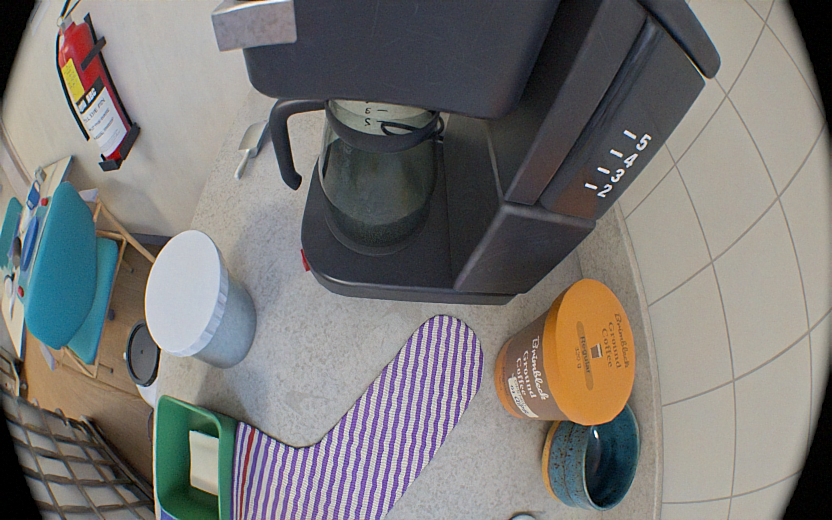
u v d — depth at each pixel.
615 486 0.186
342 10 0.086
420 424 0.258
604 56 0.083
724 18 0.072
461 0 0.083
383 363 0.282
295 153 0.375
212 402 0.226
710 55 0.053
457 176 0.281
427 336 0.297
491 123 0.190
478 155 0.218
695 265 0.175
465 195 0.251
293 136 0.388
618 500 0.163
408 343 0.291
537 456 0.258
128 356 0.528
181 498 0.153
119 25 0.237
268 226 0.322
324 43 0.096
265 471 0.209
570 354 0.171
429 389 0.274
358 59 0.104
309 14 0.085
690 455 0.131
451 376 0.283
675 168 0.201
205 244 0.195
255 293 0.286
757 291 0.086
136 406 0.733
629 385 0.166
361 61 0.105
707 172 0.153
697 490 0.102
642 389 0.221
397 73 0.111
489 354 0.302
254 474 0.204
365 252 0.282
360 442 0.242
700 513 0.083
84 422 0.467
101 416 0.601
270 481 0.206
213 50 0.415
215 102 0.525
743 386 0.086
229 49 0.089
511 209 0.172
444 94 0.119
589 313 0.187
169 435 0.168
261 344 0.265
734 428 0.083
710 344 0.142
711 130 0.139
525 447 0.262
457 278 0.264
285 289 0.295
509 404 0.256
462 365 0.289
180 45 0.372
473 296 0.292
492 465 0.251
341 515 0.207
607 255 0.313
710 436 0.112
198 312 0.172
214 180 0.336
